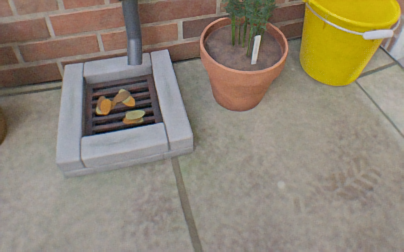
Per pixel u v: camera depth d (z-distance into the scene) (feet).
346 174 1.953
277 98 2.599
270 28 2.526
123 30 2.539
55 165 1.879
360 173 1.954
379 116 2.418
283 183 1.904
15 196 1.638
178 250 1.495
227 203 1.771
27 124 2.139
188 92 2.613
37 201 1.637
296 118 2.410
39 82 2.529
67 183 1.779
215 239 1.564
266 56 2.270
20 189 1.684
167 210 1.706
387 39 3.170
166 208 1.717
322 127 2.329
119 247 1.475
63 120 1.959
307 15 2.646
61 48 2.411
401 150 2.106
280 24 3.169
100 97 2.286
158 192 1.808
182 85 2.681
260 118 2.403
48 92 2.455
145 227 1.597
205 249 1.509
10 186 1.688
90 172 1.838
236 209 1.737
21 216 1.537
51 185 1.747
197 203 1.761
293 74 2.870
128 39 2.370
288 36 3.307
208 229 1.616
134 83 2.514
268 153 2.117
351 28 2.257
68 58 2.501
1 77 2.346
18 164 1.835
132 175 1.897
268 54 2.292
